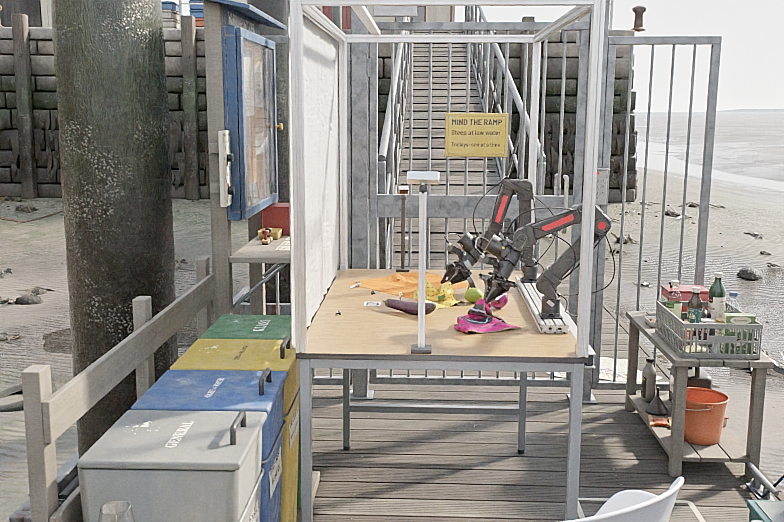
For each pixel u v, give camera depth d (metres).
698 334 3.768
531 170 3.679
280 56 6.826
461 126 4.383
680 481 1.657
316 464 3.766
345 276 3.637
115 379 2.369
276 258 3.582
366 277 3.618
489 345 2.586
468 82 4.361
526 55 4.328
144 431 2.201
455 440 4.047
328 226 3.370
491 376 5.019
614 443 4.027
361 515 3.306
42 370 1.960
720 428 3.783
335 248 3.636
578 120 4.362
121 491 2.033
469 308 3.065
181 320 3.006
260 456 2.324
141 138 3.311
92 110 3.233
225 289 3.607
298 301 2.471
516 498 3.452
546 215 4.454
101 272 3.344
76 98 3.236
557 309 2.797
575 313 4.537
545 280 2.777
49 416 1.960
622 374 5.040
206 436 2.169
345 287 3.413
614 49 4.296
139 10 3.250
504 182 3.302
